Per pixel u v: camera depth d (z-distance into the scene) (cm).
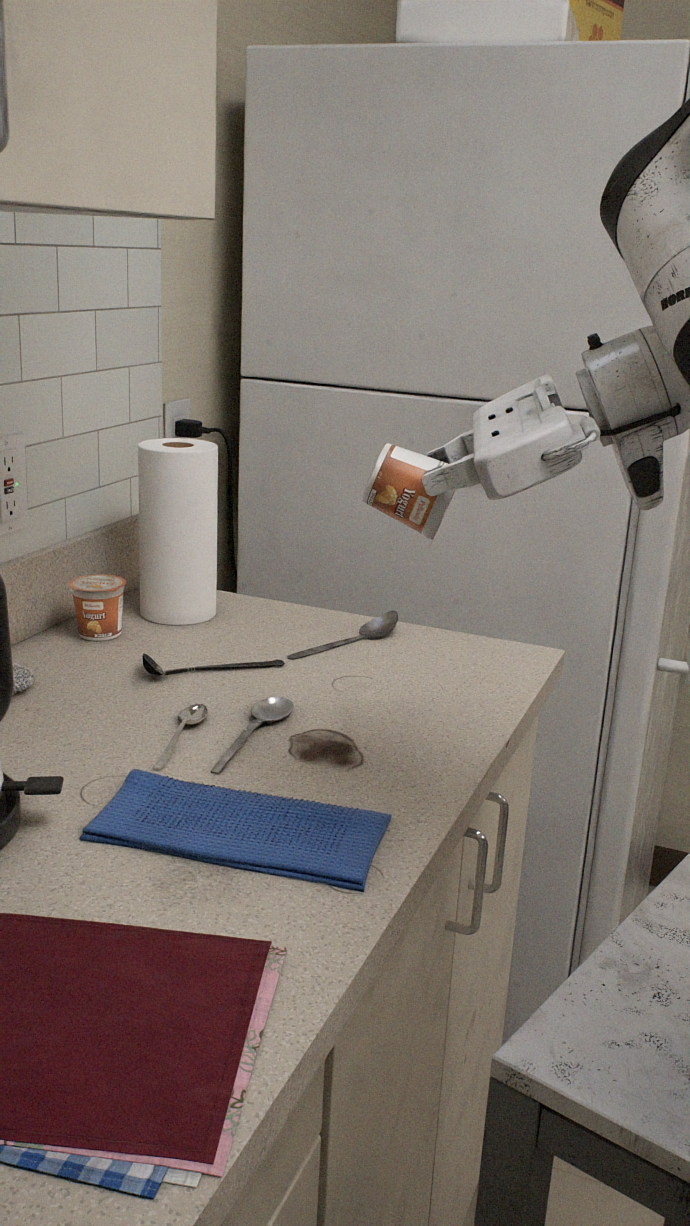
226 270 170.0
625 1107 62.4
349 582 169.4
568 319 146.7
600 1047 67.1
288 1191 79.8
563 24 144.2
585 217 142.4
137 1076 65.4
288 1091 66.8
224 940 78.7
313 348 161.0
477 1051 142.6
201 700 120.0
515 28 145.4
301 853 89.5
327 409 162.8
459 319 152.0
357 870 87.4
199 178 97.6
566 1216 168.6
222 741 110.5
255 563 174.5
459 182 146.9
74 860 88.3
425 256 151.3
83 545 143.3
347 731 114.3
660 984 73.2
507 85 141.4
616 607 155.6
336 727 115.1
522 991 178.3
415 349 155.4
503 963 150.7
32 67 75.3
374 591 168.2
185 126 94.1
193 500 138.2
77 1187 58.1
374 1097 96.7
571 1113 63.3
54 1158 59.5
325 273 157.2
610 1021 69.4
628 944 77.3
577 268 144.5
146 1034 68.8
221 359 173.1
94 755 106.1
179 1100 63.7
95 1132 61.1
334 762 107.3
